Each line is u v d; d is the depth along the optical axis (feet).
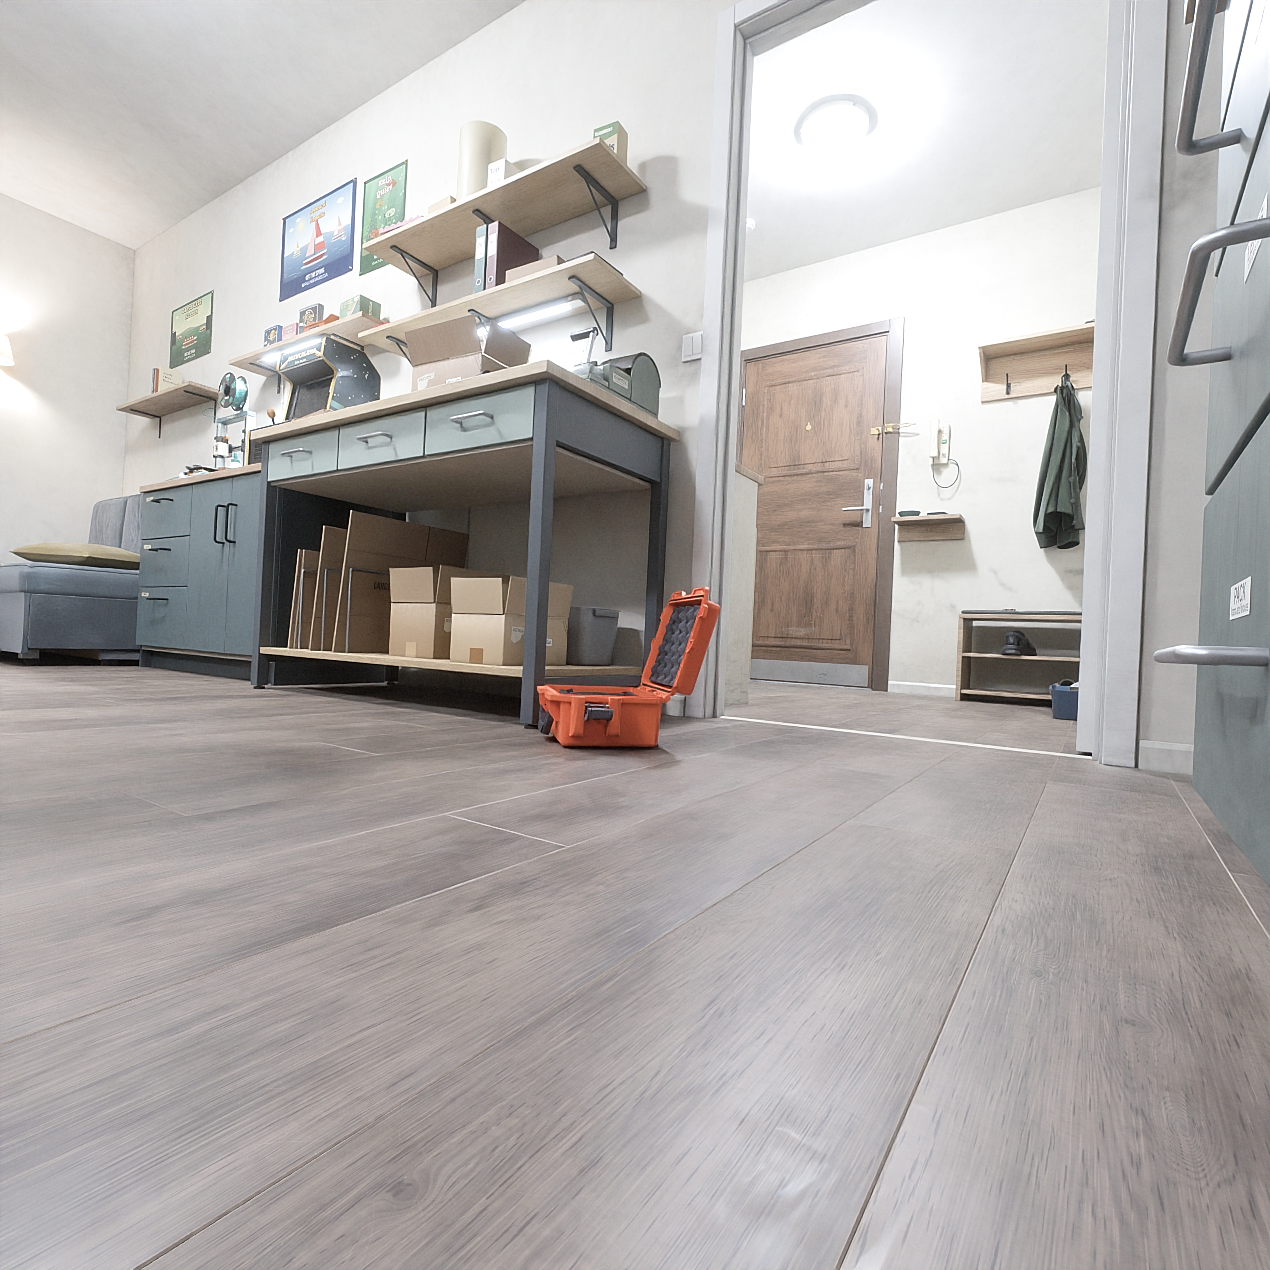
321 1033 1.243
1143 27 4.937
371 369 9.102
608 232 7.463
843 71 9.226
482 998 1.388
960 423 12.264
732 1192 0.926
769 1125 1.058
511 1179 0.930
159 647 9.828
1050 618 10.462
